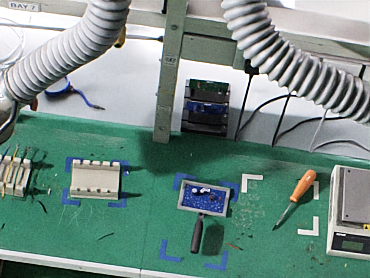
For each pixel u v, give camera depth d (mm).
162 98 2176
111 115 2361
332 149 2441
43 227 2195
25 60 1918
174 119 2390
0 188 2197
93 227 2220
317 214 2350
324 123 2471
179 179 2319
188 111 2383
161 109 2216
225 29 1941
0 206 2196
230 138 2397
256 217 2314
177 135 2371
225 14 1773
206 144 2375
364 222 2275
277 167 2386
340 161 2429
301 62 1792
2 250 2149
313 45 1974
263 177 2366
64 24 2454
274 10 1956
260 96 2469
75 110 2347
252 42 1768
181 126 2360
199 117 2388
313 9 1977
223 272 2235
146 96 2404
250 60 1994
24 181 2230
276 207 2336
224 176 2346
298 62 1789
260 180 2360
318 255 2302
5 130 2027
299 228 2324
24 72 1922
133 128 2356
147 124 2369
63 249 2181
